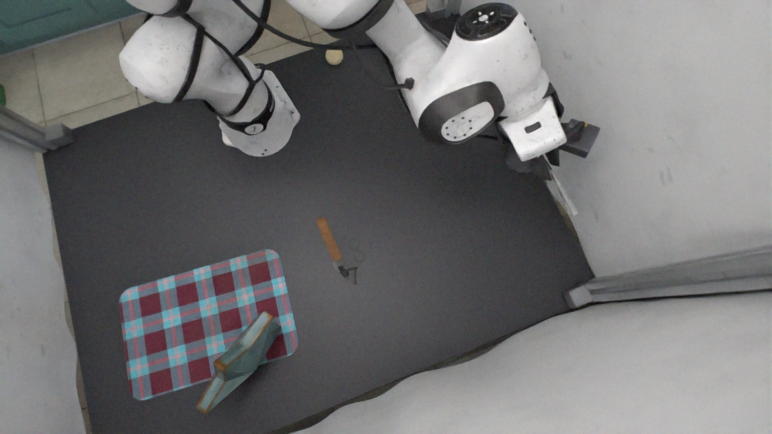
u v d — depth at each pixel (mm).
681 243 603
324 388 821
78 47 1847
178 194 928
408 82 529
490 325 849
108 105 1772
